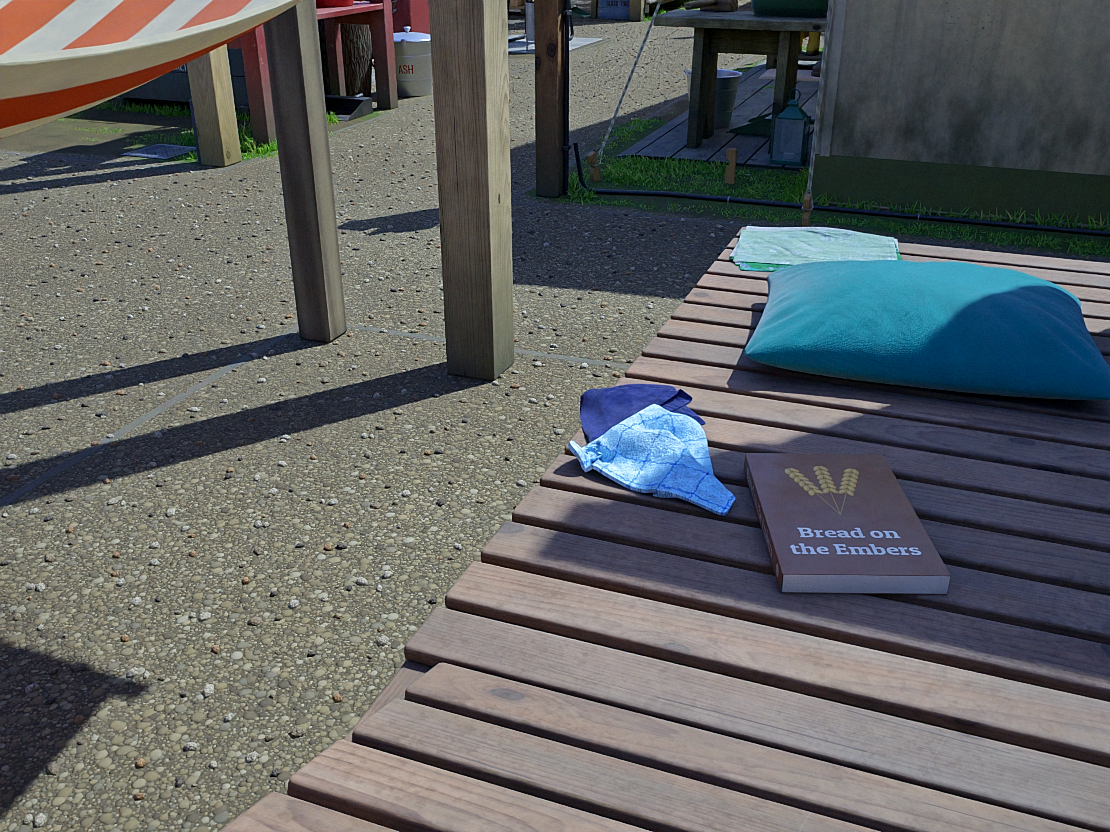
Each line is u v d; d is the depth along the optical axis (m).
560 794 0.578
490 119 1.759
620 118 4.414
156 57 0.670
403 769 0.580
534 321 2.243
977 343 1.093
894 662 0.731
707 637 0.756
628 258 2.648
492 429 1.779
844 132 3.019
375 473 1.641
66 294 2.404
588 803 0.573
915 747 0.657
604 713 0.677
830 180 3.090
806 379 1.185
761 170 3.536
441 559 1.424
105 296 2.392
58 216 3.014
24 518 1.521
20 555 1.434
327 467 1.659
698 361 1.225
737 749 0.647
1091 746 0.658
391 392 1.916
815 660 0.733
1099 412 1.093
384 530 1.491
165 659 1.235
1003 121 2.863
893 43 2.867
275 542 1.463
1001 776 0.635
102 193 3.258
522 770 0.593
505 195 1.868
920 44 2.848
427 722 0.638
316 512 1.535
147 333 2.183
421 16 6.442
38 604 1.333
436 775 0.577
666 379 1.176
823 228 1.671
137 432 1.770
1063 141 2.827
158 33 0.951
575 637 0.772
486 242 1.841
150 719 1.143
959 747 0.657
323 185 2.017
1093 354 1.081
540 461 1.676
